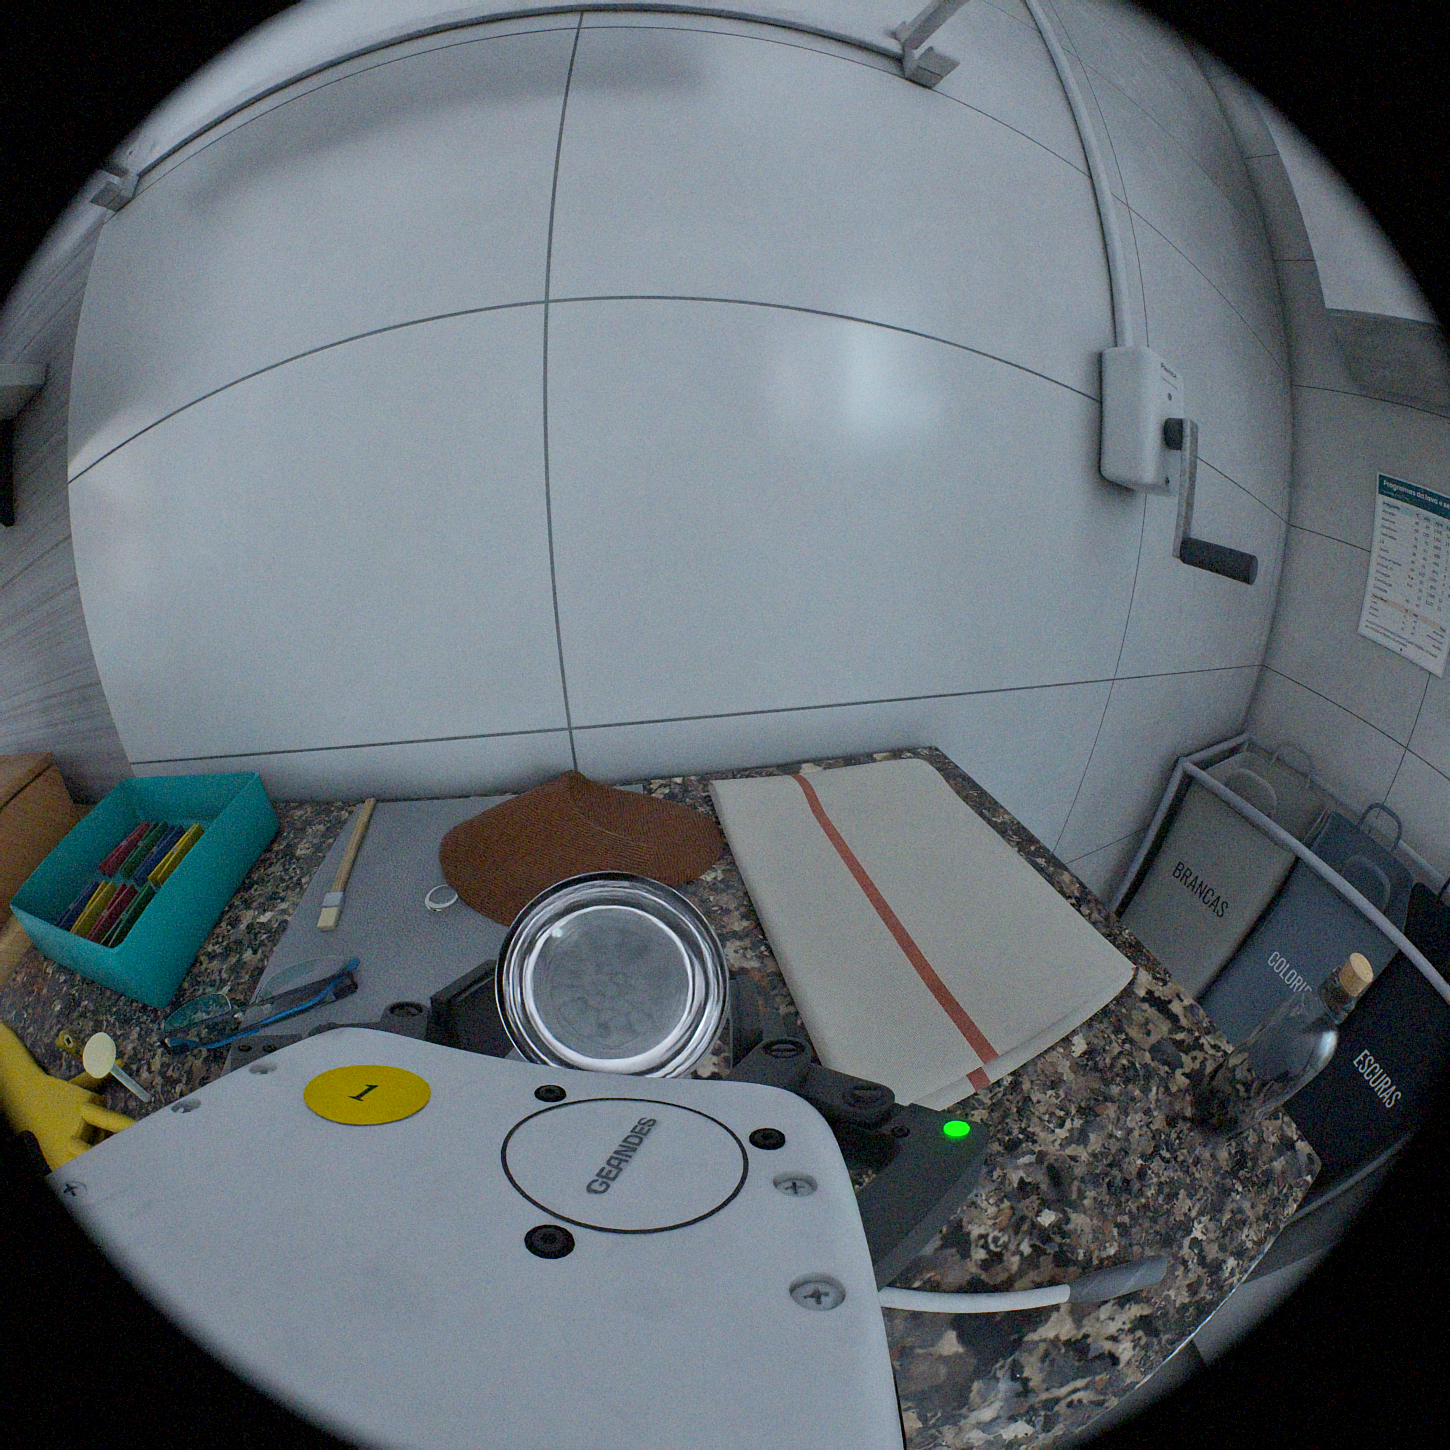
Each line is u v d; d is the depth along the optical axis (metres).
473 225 0.192
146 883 0.183
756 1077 0.079
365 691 0.308
